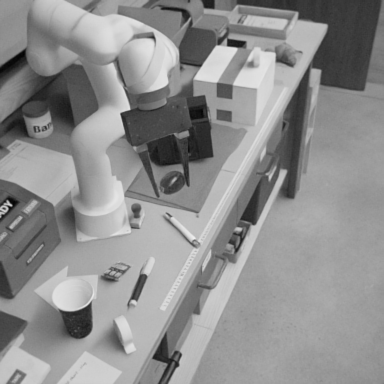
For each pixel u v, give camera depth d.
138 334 1.128
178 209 1.418
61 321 1.159
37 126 1.653
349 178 2.930
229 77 1.674
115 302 1.193
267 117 1.738
